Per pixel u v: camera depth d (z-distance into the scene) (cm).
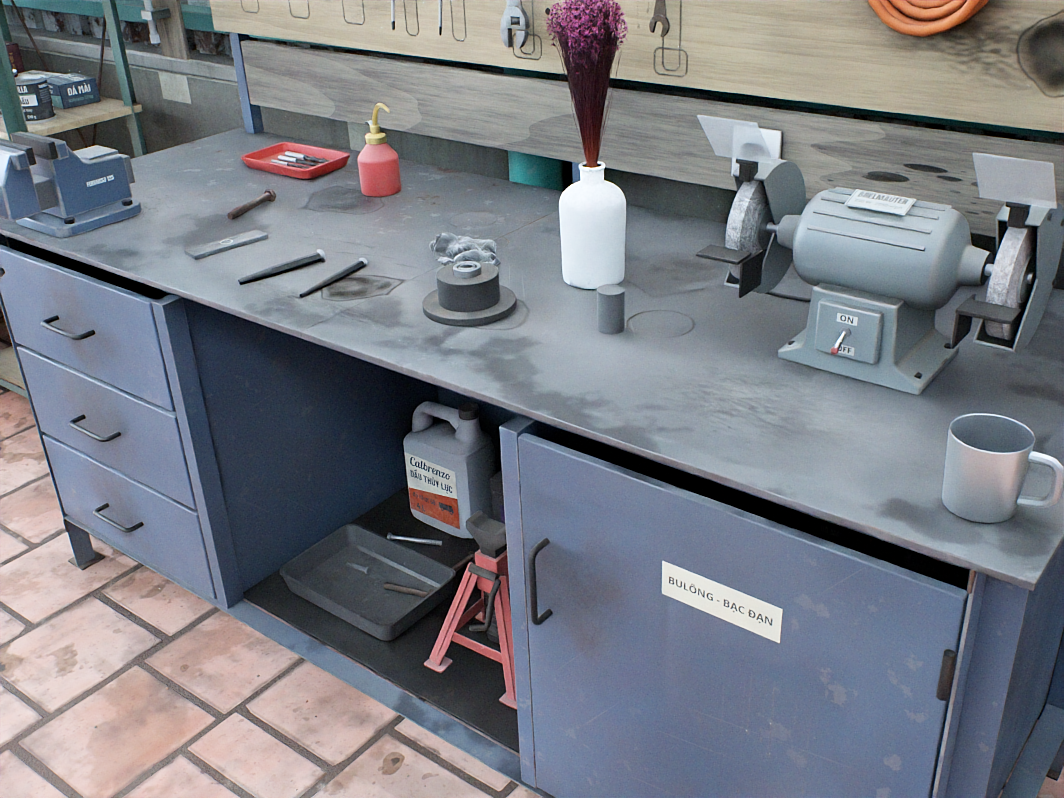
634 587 140.4
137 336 194.1
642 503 133.5
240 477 211.0
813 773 133.8
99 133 328.8
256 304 168.8
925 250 128.6
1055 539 108.6
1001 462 107.4
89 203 204.9
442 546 230.5
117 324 196.8
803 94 169.5
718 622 133.6
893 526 111.6
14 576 252.6
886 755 125.5
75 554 252.5
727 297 163.7
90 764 201.4
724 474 121.3
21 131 265.1
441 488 229.0
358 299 168.9
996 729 119.5
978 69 152.4
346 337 156.9
